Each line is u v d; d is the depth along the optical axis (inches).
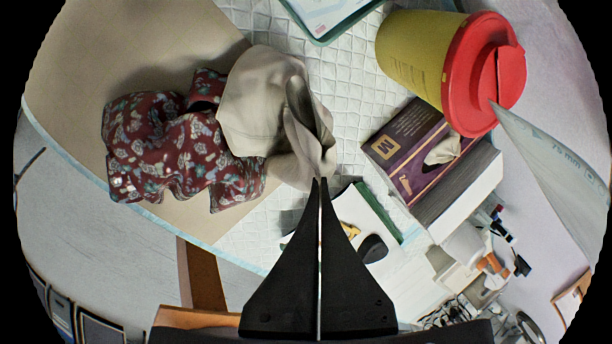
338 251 4.82
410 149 14.35
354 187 17.04
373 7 11.18
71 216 42.87
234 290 77.47
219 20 9.70
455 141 15.09
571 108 8.26
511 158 17.71
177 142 8.50
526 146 3.34
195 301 23.51
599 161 7.04
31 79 5.76
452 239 22.44
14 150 24.80
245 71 9.45
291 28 11.13
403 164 14.79
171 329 3.05
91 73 8.26
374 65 13.80
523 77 8.53
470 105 9.62
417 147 14.50
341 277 4.23
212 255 30.65
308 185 8.59
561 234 14.90
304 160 8.56
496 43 8.03
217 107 9.97
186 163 9.61
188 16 9.05
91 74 8.28
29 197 33.64
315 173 7.33
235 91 9.35
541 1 5.58
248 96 9.41
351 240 21.11
